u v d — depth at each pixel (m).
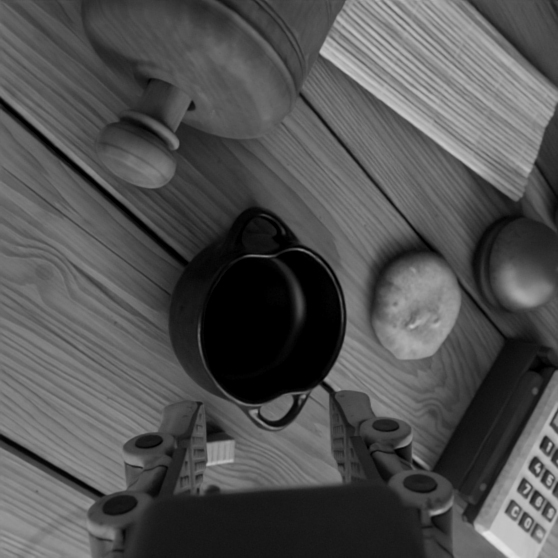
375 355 0.442
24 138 0.308
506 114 0.485
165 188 0.349
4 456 0.314
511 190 0.494
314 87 0.398
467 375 0.496
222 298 0.366
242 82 0.257
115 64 0.292
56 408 0.327
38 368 0.320
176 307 0.326
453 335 0.484
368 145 0.425
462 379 0.493
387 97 0.419
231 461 0.369
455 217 0.476
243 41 0.245
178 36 0.242
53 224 0.319
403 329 0.438
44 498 0.326
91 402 0.336
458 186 0.475
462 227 0.481
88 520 0.126
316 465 0.422
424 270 0.444
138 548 0.059
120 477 0.348
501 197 0.502
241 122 0.293
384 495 0.066
